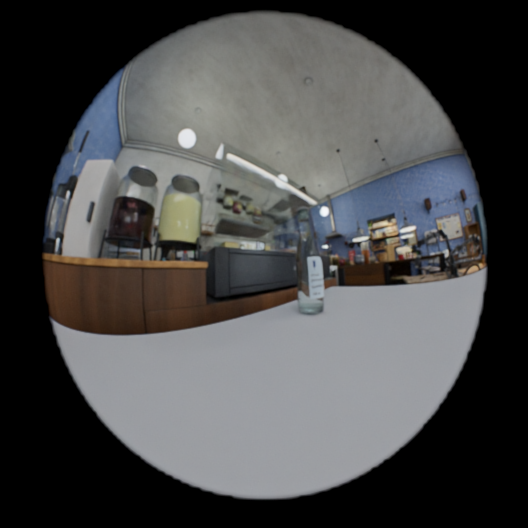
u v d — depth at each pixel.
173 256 0.663
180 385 0.071
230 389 0.076
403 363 0.059
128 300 0.206
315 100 1.414
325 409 0.052
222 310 0.354
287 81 1.151
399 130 1.370
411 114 0.831
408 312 0.140
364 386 0.059
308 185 3.855
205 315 0.321
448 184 1.123
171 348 0.122
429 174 1.624
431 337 0.062
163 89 0.866
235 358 0.118
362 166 2.788
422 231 2.053
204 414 0.050
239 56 0.736
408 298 0.197
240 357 0.120
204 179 2.581
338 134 2.013
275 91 1.324
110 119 0.584
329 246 4.424
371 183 3.190
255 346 0.142
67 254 0.106
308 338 0.150
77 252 0.140
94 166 0.159
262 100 1.475
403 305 0.174
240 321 0.228
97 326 0.136
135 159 1.603
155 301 0.248
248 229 0.714
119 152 1.333
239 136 2.146
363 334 0.131
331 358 0.103
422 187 1.904
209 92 1.210
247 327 0.200
